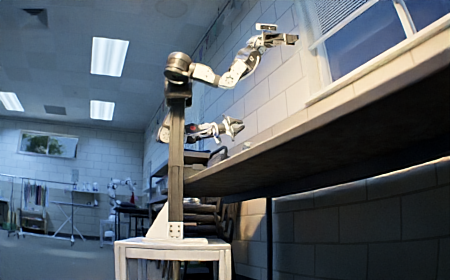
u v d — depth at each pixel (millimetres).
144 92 5711
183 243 1060
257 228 2186
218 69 3265
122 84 5323
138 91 5655
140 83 5327
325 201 1554
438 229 873
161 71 4931
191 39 4057
